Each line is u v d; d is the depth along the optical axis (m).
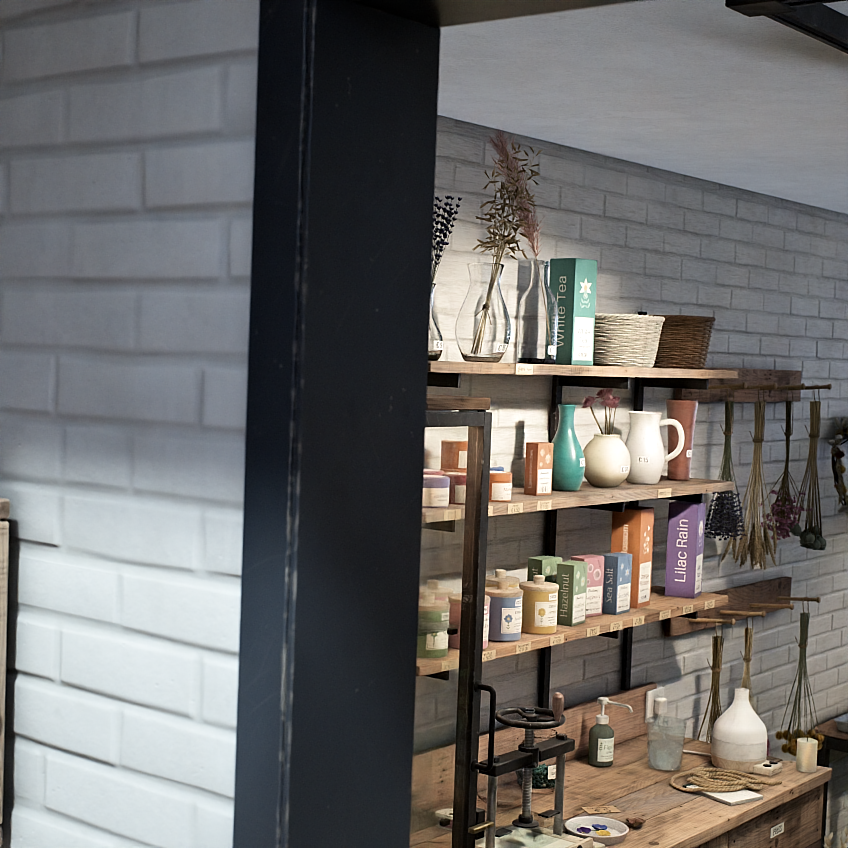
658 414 3.575
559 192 3.485
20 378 1.450
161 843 1.334
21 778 1.460
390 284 1.285
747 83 2.631
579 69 2.562
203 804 1.301
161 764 1.332
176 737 1.319
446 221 2.916
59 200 1.409
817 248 4.630
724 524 3.993
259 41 1.227
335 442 1.242
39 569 1.437
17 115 1.447
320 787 1.253
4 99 1.461
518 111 3.025
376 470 1.285
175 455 1.316
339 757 1.270
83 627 1.401
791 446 4.566
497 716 2.840
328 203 1.217
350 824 1.287
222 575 1.283
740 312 4.254
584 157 3.559
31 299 1.439
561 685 3.618
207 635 1.292
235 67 1.263
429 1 1.222
